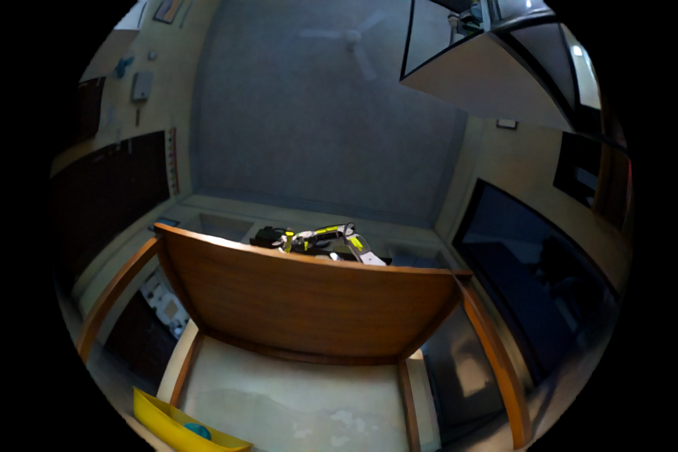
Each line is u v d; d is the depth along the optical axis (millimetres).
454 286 602
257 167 2395
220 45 1471
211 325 774
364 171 2446
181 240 504
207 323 769
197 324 704
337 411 590
